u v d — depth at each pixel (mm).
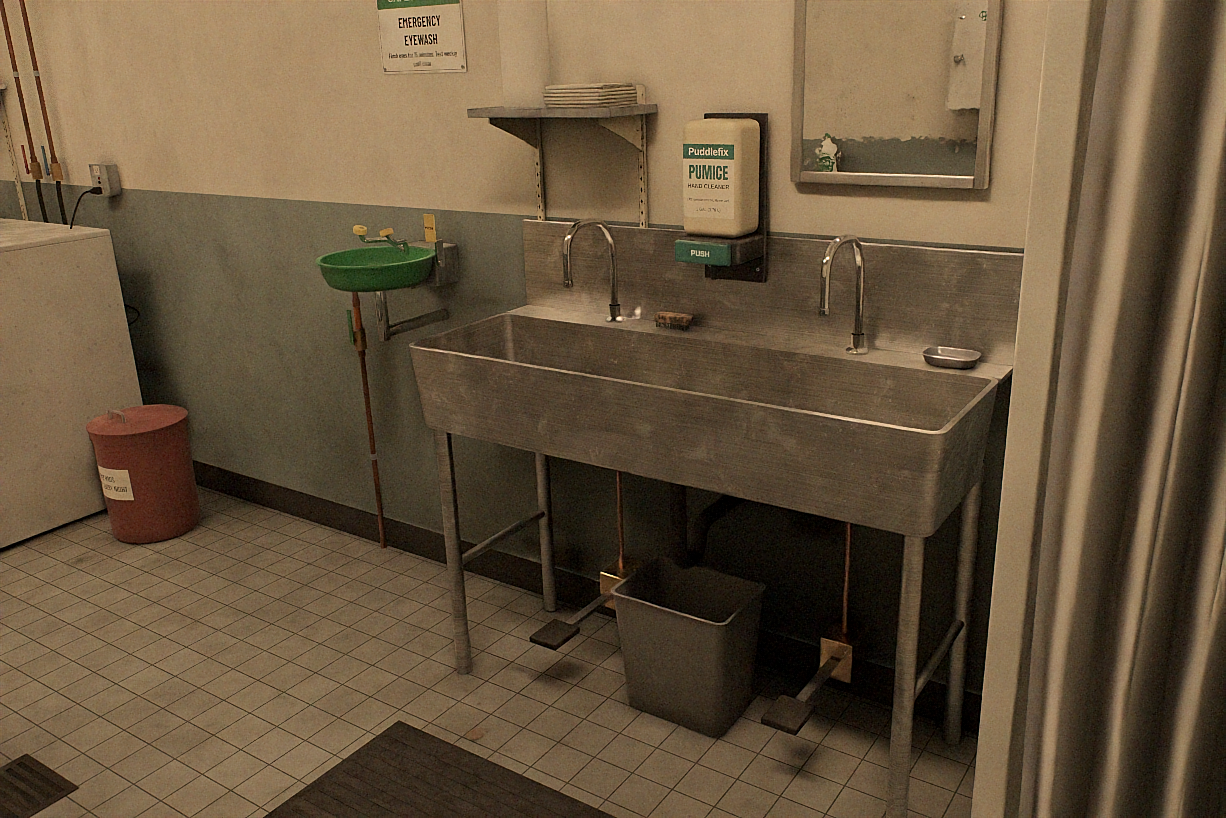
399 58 2689
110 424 3290
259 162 3128
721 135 2080
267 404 3456
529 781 2181
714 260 2130
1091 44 1009
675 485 2199
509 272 2688
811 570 2421
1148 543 987
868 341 2161
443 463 2404
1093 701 1100
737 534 2512
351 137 2876
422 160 2750
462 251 2761
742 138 2076
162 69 3266
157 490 3331
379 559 3208
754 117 2150
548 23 2405
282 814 2101
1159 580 994
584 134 2435
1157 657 1031
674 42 2236
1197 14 876
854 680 2435
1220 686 1003
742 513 2486
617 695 2477
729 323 2339
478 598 2952
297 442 3421
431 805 2112
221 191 3273
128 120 3446
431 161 2733
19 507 3368
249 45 3006
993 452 2093
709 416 1907
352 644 2737
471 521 3045
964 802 2086
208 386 3624
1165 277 955
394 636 2768
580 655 2649
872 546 2311
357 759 2261
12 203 4032
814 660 2484
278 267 3219
